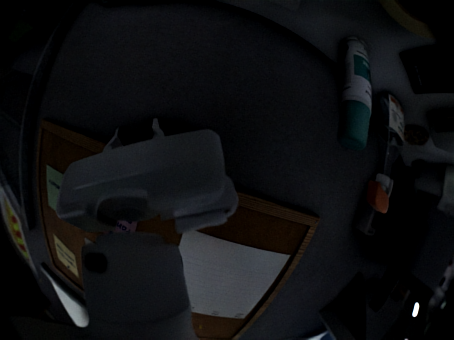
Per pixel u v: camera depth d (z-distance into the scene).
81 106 0.177
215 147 0.137
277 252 0.238
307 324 0.346
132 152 0.128
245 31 0.181
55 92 0.157
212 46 0.184
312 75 0.201
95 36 0.149
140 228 0.211
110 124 0.192
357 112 0.119
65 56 0.142
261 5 0.140
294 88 0.204
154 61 0.181
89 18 0.129
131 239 0.082
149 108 0.195
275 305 0.286
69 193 0.098
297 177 0.230
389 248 0.268
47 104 0.157
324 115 0.215
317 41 0.162
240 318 0.270
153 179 0.118
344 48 0.122
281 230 0.230
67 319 0.302
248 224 0.223
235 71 0.195
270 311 0.290
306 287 0.286
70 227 0.201
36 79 0.107
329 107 0.213
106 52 0.164
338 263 0.286
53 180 0.179
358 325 0.185
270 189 0.229
